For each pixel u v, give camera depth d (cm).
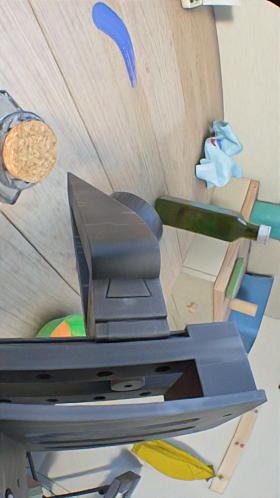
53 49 23.2
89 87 29.3
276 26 49.2
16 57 20.3
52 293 34.2
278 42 52.7
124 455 161.1
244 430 151.0
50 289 33.6
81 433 6.3
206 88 60.8
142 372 7.5
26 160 14.6
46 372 6.7
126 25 30.6
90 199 10.8
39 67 22.8
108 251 8.0
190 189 68.5
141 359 7.1
